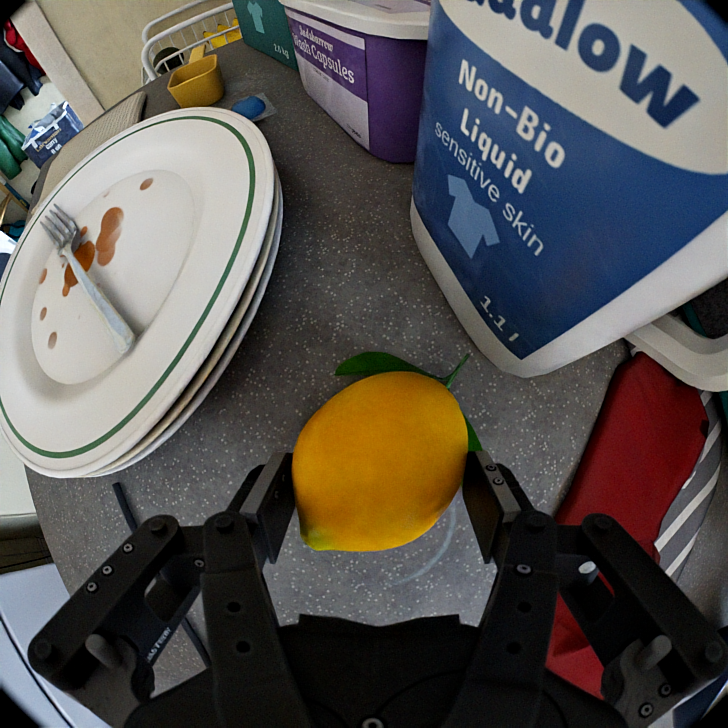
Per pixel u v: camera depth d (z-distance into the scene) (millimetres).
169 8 289
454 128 81
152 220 159
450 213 113
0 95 428
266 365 158
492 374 153
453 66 63
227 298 123
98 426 113
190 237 153
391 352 158
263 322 164
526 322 103
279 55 236
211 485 143
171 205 161
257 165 144
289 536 136
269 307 167
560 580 61
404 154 181
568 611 112
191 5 300
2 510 444
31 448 108
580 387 150
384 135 168
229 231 135
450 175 99
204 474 145
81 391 125
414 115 149
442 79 72
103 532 134
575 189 54
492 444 145
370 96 142
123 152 169
